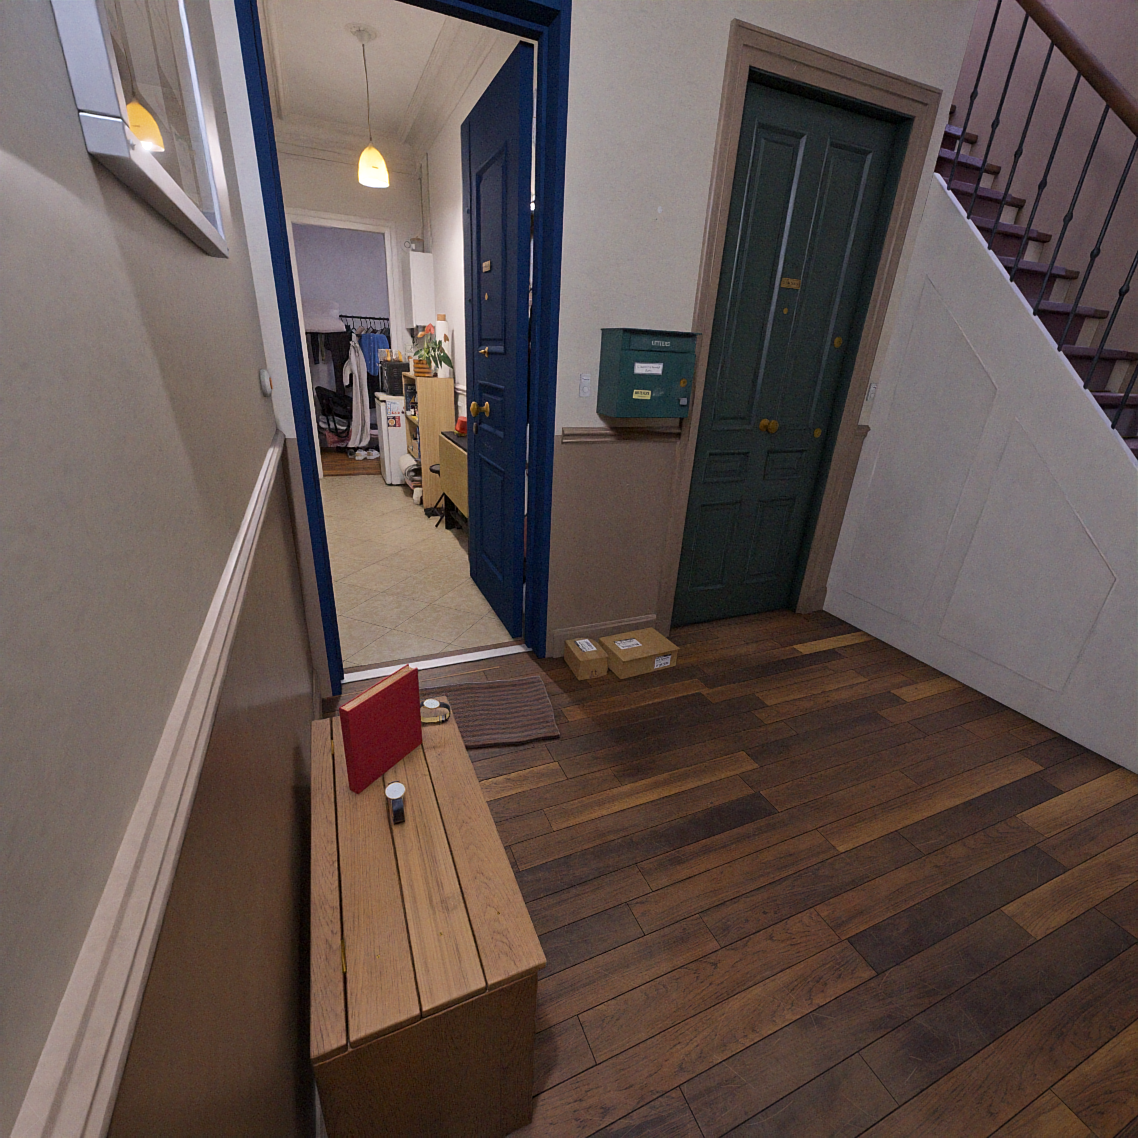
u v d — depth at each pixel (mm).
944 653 2549
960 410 2370
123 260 440
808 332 2498
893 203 2347
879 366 2660
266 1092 581
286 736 1079
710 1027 1160
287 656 1267
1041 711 2219
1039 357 2095
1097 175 2553
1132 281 2484
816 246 2350
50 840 243
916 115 2226
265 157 1500
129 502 386
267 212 1545
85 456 325
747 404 2514
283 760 997
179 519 507
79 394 327
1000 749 2063
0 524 234
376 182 3513
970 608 2422
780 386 2544
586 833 1610
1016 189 2840
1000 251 2659
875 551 2814
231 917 523
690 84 1854
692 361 2055
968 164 2796
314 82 3813
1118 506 1935
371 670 2346
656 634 2572
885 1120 1033
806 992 1234
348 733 1066
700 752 1965
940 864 1570
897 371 2605
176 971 370
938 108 2261
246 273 1411
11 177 280
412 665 2398
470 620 2831
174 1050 352
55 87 350
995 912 1440
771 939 1342
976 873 1549
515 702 2180
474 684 2275
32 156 306
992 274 2207
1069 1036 1181
